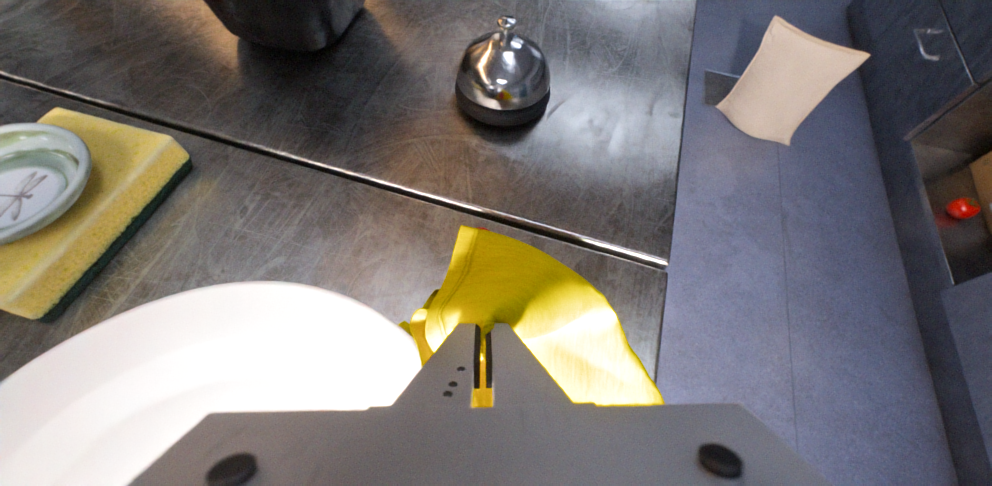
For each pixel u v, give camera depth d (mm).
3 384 201
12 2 413
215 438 67
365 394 214
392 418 73
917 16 1545
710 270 1324
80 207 261
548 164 338
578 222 310
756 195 1492
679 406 77
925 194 1308
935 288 1242
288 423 71
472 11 445
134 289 268
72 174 262
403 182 322
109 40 391
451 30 426
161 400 214
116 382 210
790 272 1334
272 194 310
